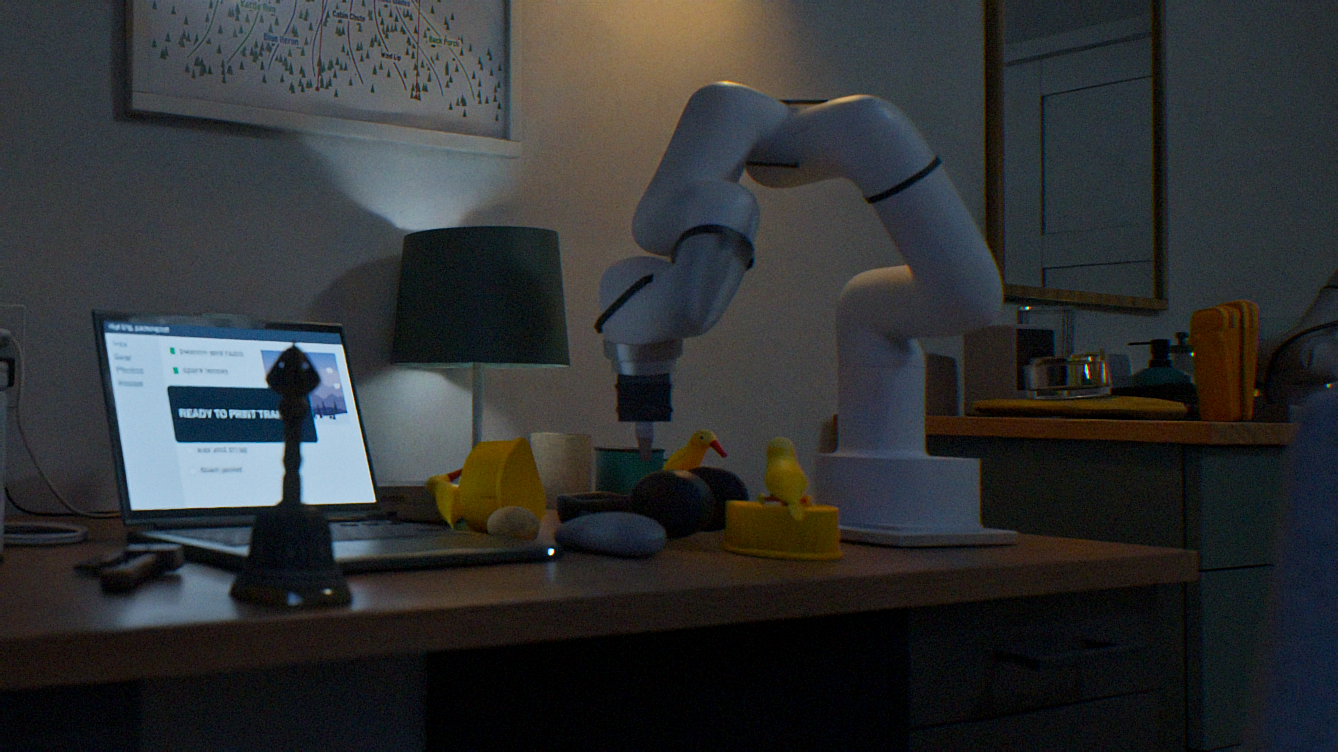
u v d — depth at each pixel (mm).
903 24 2185
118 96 1492
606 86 1857
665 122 1912
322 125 1597
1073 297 2367
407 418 1677
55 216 1452
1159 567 1240
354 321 1641
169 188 1521
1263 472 1694
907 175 1201
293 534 825
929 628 1120
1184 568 1261
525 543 1086
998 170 2266
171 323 1235
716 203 1237
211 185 1547
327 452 1274
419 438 1685
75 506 1455
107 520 1360
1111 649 1175
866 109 1208
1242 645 1658
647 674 1351
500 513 1176
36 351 1438
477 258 1492
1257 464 1687
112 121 1488
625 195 1870
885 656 1125
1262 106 2763
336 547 1028
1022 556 1186
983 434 1844
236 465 1213
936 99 2224
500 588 912
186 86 1519
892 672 1120
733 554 1156
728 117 1284
